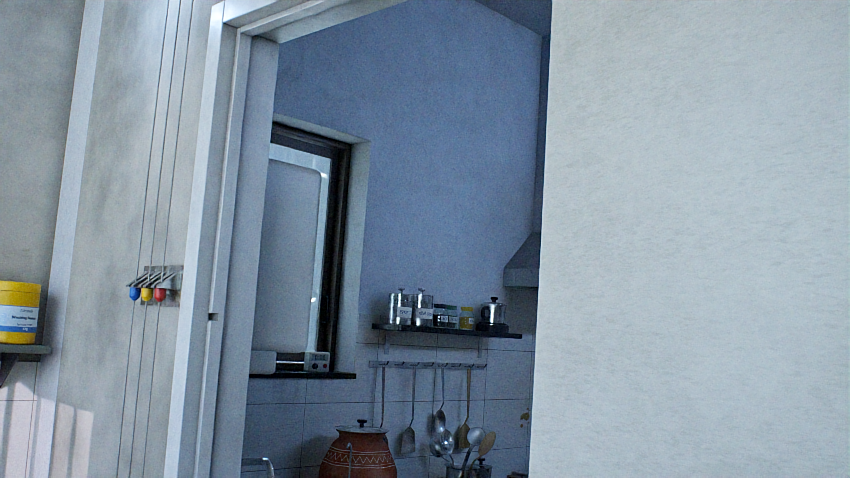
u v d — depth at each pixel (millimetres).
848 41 675
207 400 1575
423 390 2945
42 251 2106
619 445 827
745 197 741
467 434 3053
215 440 1598
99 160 1997
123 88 1958
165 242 1633
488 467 3011
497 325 3069
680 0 833
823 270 669
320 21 1604
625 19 895
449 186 3099
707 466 738
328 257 2826
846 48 675
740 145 752
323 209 2829
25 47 2089
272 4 1533
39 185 2106
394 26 2912
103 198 1951
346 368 2737
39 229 2102
